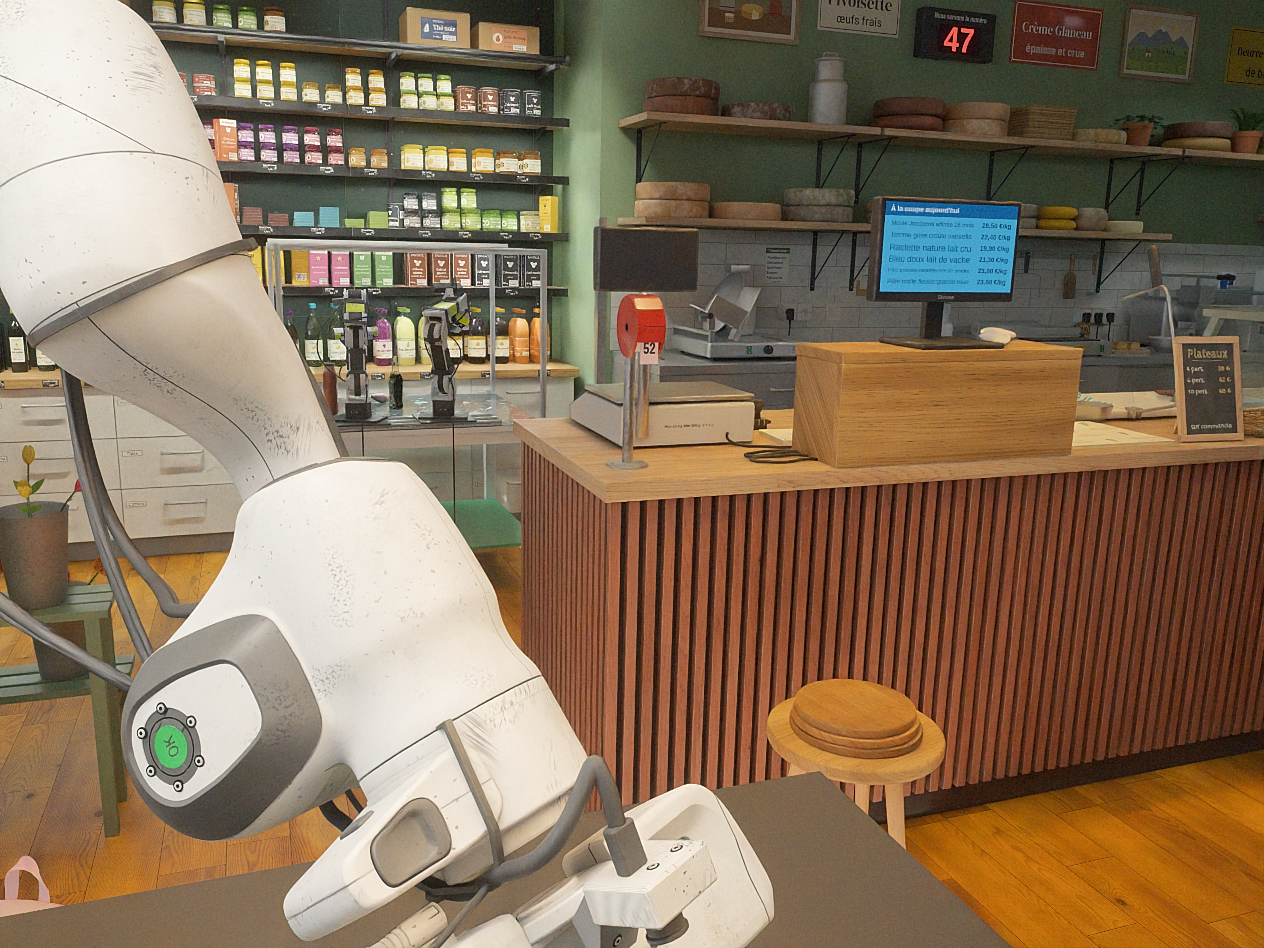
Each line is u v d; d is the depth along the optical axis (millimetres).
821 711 2001
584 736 2332
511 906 811
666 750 2234
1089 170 5480
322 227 4530
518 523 4298
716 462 2255
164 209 468
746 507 2198
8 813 2498
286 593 424
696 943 440
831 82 4583
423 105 4599
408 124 4825
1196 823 2575
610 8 4449
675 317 4843
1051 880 2327
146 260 460
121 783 2548
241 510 443
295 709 414
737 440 2461
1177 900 2265
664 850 387
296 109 4396
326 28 4622
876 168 5046
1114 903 2249
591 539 2198
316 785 451
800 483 2185
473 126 4927
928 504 2335
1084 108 5387
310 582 418
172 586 4136
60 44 469
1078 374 2398
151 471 4393
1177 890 2301
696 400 2420
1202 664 2754
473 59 4699
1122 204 5601
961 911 818
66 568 2332
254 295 514
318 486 428
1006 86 5200
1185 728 2783
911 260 2295
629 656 2154
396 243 4134
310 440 549
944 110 4766
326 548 419
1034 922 2179
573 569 2340
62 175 454
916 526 2337
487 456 4659
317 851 2372
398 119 4744
